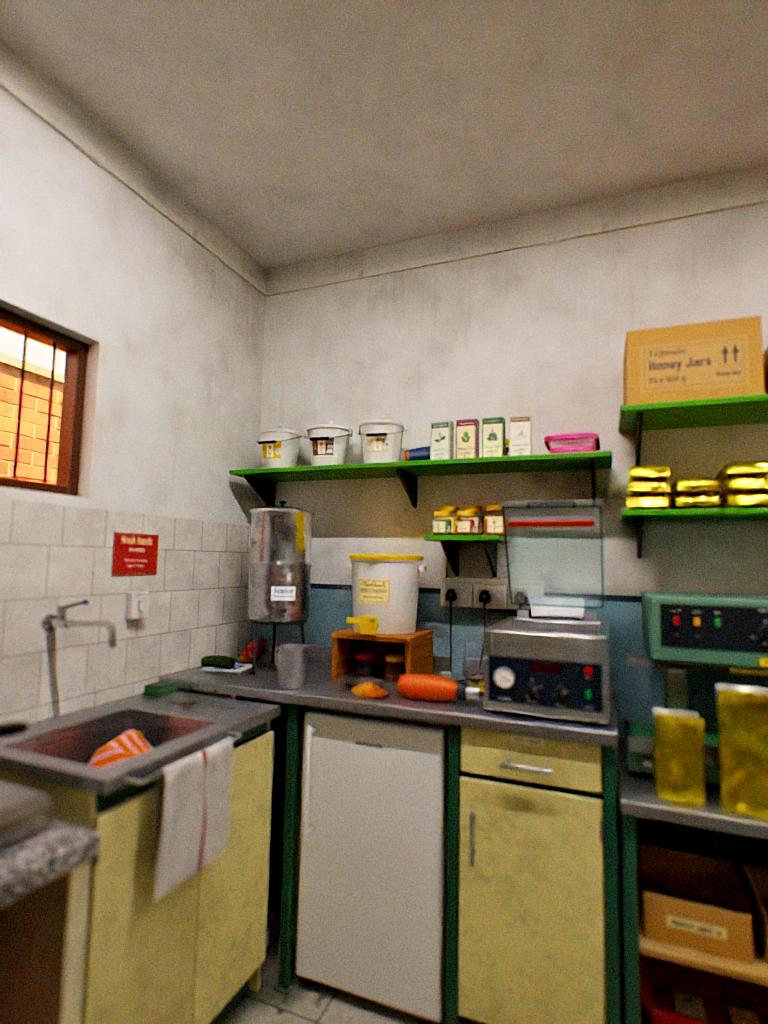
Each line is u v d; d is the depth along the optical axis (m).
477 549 2.131
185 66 1.548
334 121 1.731
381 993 1.598
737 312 1.870
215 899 1.480
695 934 1.349
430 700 1.678
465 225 2.250
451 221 2.226
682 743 1.389
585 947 1.397
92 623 1.497
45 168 1.587
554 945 1.424
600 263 2.053
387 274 2.381
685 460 1.890
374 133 1.776
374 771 1.664
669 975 1.595
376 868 1.636
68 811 1.172
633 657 1.591
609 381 2.004
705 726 1.800
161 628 1.966
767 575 1.773
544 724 1.463
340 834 1.687
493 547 2.032
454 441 2.203
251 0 1.361
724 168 1.900
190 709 1.682
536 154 1.853
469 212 2.166
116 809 1.187
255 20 1.411
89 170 1.723
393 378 2.327
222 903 1.506
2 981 1.126
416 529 2.231
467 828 1.530
